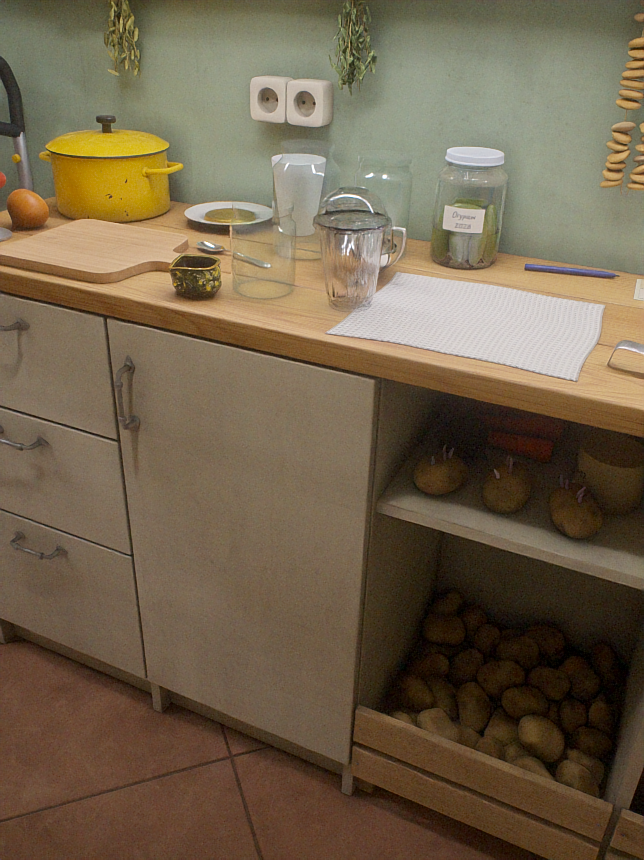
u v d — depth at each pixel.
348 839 1.285
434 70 1.194
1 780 1.359
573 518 0.970
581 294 1.106
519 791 1.143
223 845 1.269
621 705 1.417
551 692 1.362
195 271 1.018
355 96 1.263
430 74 1.199
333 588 1.116
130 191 1.326
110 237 1.221
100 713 1.489
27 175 1.569
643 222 1.162
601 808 1.089
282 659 1.234
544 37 1.111
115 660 1.441
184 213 1.347
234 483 1.108
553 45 1.110
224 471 1.106
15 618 1.527
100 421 1.171
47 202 1.457
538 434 1.186
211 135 1.405
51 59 1.478
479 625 1.517
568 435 1.224
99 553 1.317
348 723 1.234
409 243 1.298
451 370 0.882
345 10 1.165
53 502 1.309
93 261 1.116
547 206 1.211
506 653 1.451
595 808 1.093
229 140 1.394
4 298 1.143
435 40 1.174
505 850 1.277
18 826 1.287
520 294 1.094
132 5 1.359
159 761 1.402
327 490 1.040
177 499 1.174
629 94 1.050
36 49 1.483
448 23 1.156
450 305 1.049
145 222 1.362
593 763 1.276
